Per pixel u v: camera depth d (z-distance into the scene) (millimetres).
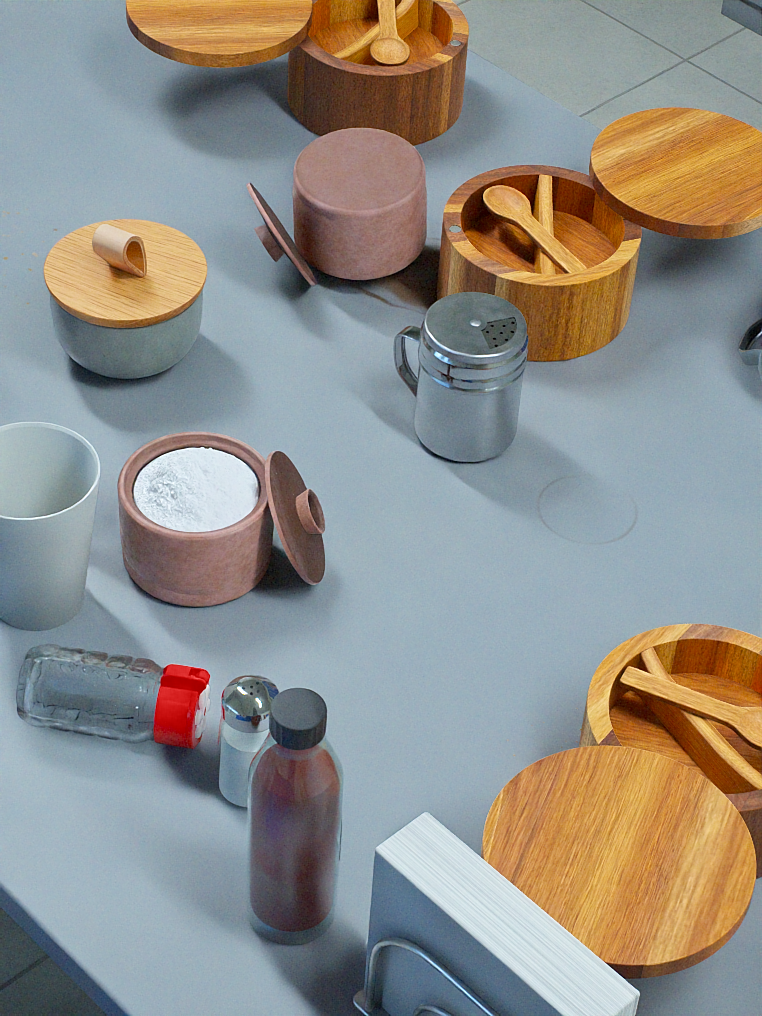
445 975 1144
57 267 1559
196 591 1426
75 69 1860
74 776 1340
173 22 1766
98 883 1287
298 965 1254
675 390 1612
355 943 1266
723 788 1300
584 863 1210
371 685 1402
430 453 1553
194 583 1420
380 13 1816
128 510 1408
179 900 1281
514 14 3325
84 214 1723
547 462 1552
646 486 1540
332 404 1584
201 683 1323
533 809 1234
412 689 1401
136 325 1529
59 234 1705
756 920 1290
